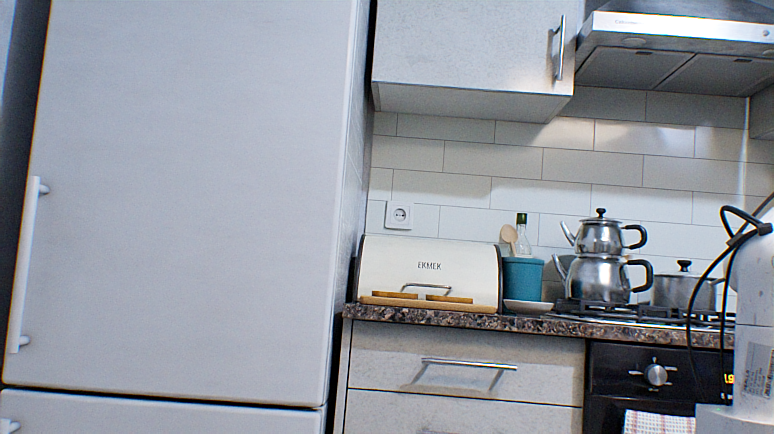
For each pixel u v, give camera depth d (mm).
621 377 1515
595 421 1505
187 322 1455
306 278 1466
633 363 1518
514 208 2172
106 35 1517
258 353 1449
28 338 1443
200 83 1508
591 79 2120
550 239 2163
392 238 1976
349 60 1518
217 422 1435
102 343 1449
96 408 1436
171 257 1469
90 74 1508
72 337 1450
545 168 2186
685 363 1519
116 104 1502
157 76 1509
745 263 812
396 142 2191
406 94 1979
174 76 1509
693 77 2039
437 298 1614
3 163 1580
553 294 2145
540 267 1889
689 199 2179
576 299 1941
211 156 1491
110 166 1488
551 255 2079
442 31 1894
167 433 1432
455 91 1915
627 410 1455
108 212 1477
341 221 1554
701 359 1520
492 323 1526
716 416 804
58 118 1497
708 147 2196
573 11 1902
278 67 1513
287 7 1527
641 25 1765
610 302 1909
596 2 2251
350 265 1928
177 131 1496
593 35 1796
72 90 1504
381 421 1542
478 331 1564
